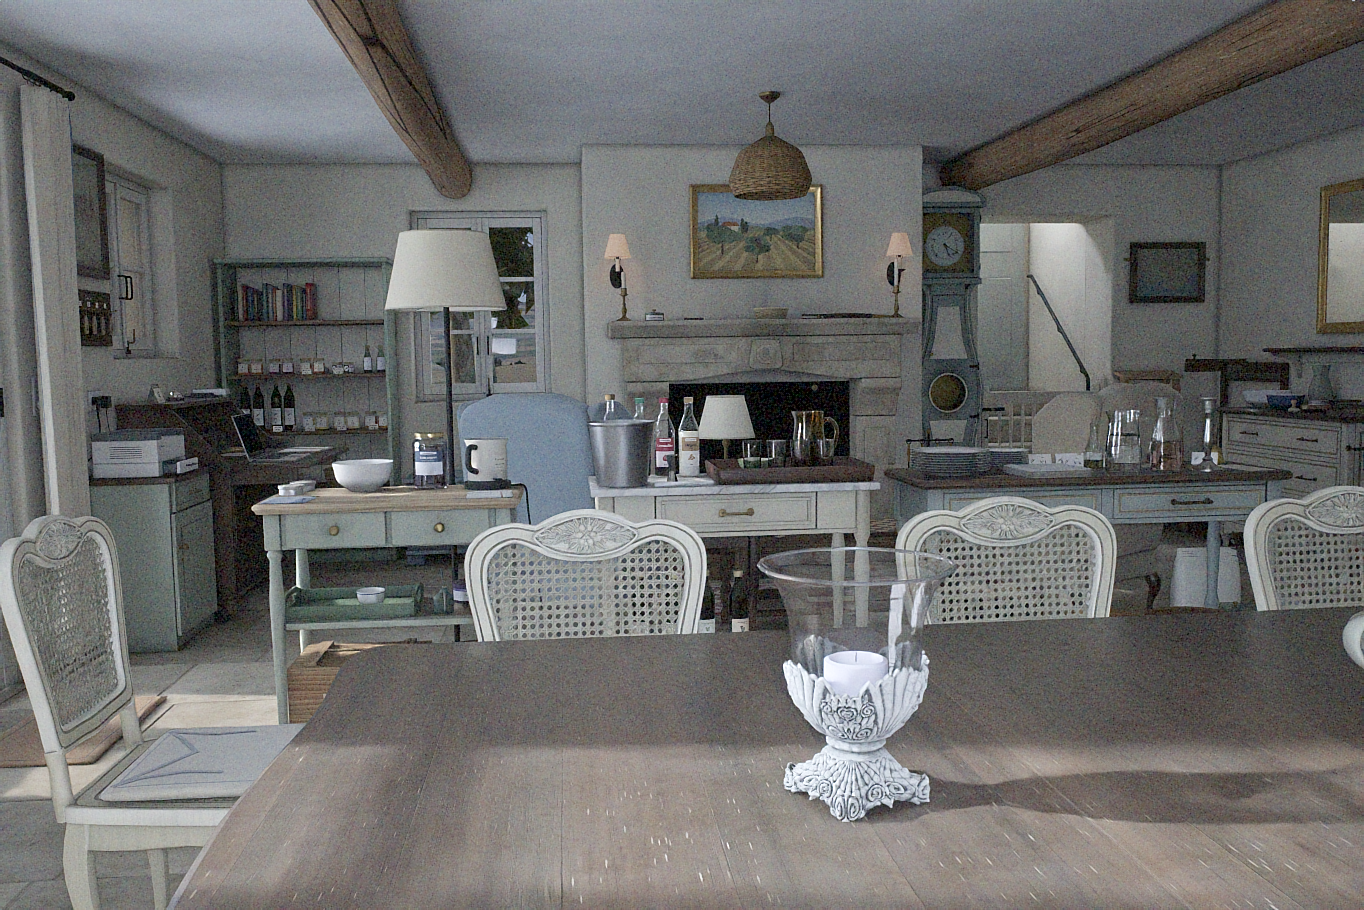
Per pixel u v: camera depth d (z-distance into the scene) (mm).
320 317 7141
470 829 1140
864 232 6786
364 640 5017
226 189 7033
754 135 6400
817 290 6789
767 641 1872
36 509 4466
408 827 1147
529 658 1789
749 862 1056
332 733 1441
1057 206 7550
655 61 4755
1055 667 1691
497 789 1246
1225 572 4666
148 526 4816
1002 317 8969
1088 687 1588
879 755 1191
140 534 4815
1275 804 1168
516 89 5211
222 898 998
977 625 1960
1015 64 4885
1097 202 7574
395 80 4152
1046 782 1239
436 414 7276
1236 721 1431
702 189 6656
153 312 6140
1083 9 4102
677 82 5128
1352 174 6353
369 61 3828
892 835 1110
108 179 5560
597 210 6624
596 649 1838
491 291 4130
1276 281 7069
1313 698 1518
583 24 4207
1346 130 6391
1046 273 8671
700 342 6478
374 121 5853
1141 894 979
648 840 1108
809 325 6467
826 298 6798
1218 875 1013
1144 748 1341
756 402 7286
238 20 4074
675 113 5785
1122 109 5113
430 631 5167
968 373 7324
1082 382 8111
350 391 7198
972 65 4893
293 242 7099
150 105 5386
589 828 1139
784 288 6769
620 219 6641
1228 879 1004
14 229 4334
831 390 7060
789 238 6741
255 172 7041
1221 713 1463
